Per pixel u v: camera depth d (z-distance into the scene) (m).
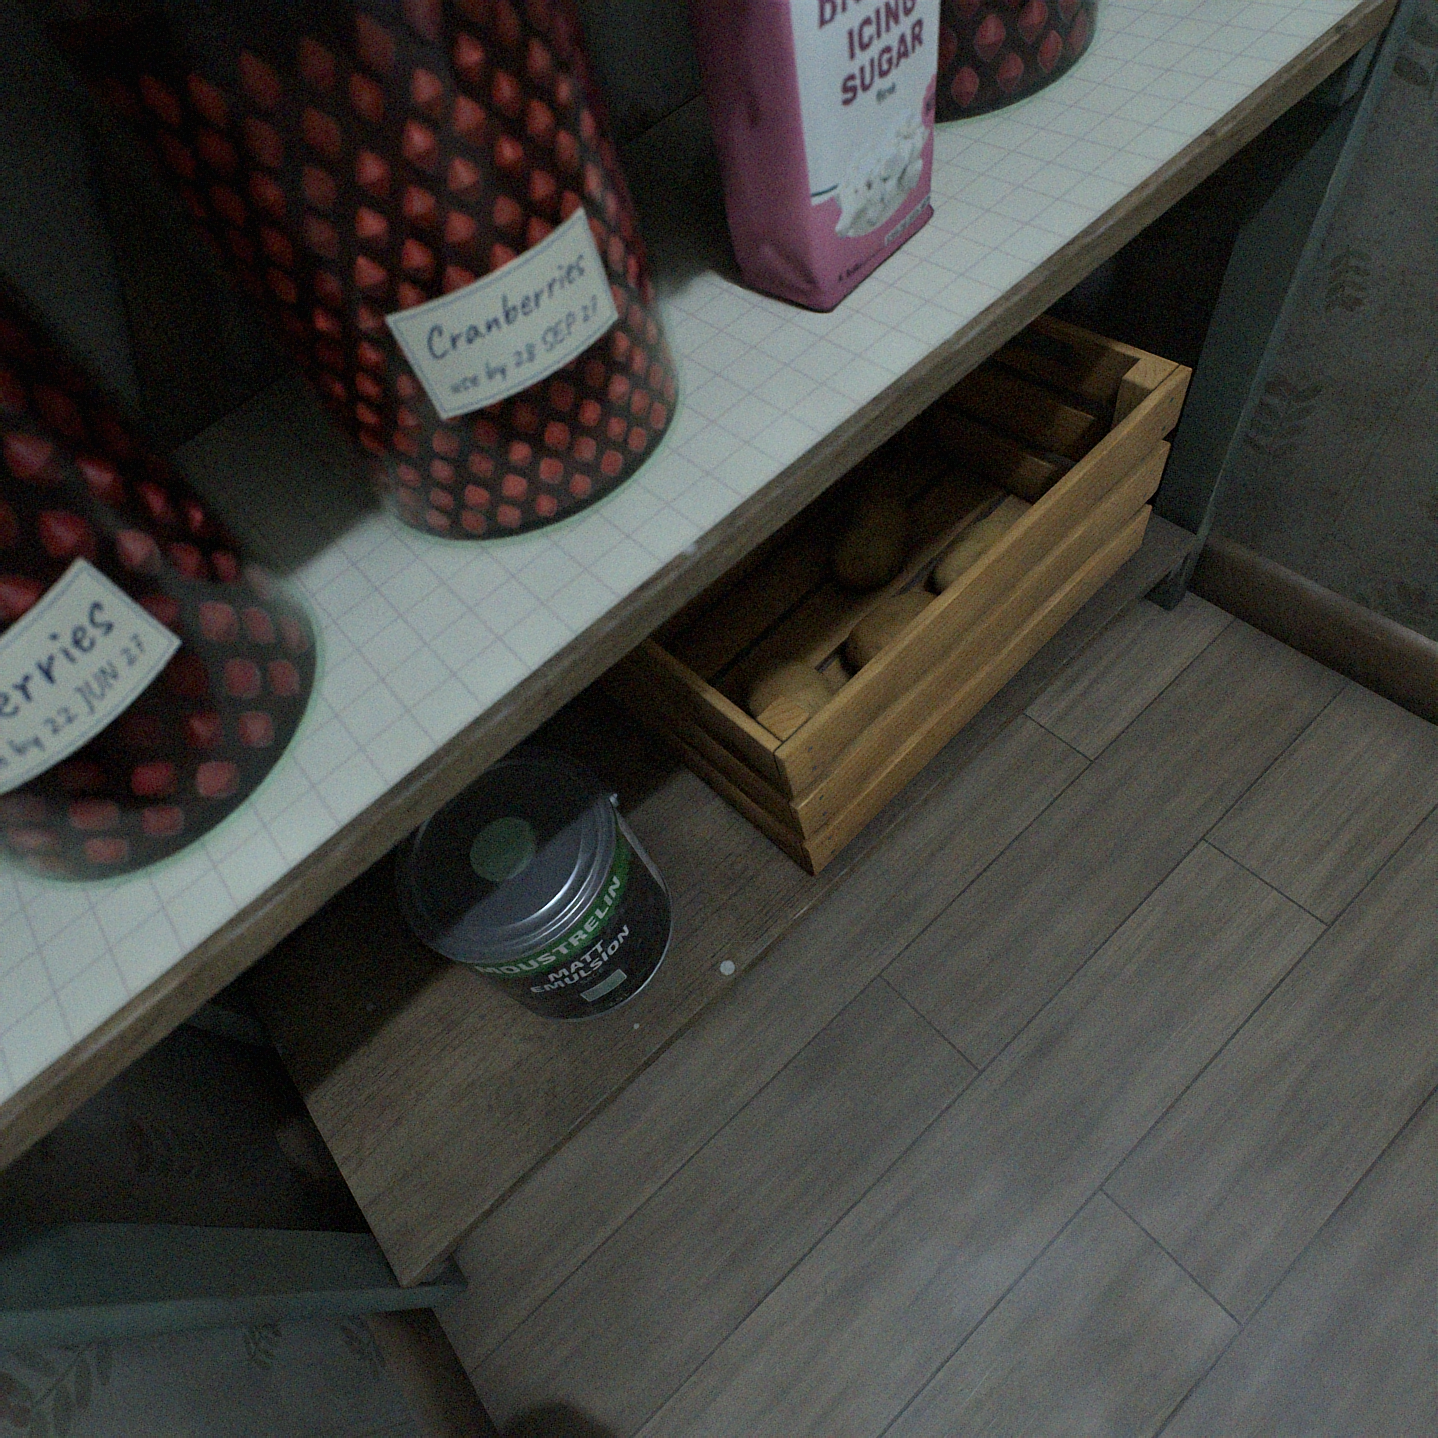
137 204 0.395
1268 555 0.777
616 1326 0.656
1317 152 0.508
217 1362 0.485
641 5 0.503
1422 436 0.613
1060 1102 0.666
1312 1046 0.649
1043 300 0.395
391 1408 0.582
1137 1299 0.598
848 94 0.334
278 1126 0.718
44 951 0.318
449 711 0.333
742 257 0.409
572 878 0.553
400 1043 0.687
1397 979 0.658
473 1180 0.624
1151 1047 0.671
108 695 0.265
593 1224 0.694
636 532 0.358
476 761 0.333
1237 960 0.688
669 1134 0.716
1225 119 0.411
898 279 0.404
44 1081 0.292
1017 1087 0.678
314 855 0.314
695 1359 0.635
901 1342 0.614
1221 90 0.422
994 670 0.674
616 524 0.363
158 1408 0.433
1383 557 0.695
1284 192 0.534
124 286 0.410
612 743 0.784
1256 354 0.614
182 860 0.325
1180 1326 0.586
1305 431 0.675
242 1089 0.723
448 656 0.347
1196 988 0.685
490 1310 0.679
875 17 0.323
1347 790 0.734
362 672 0.353
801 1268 0.649
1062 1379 0.585
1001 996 0.713
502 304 0.282
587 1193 0.706
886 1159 0.673
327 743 0.338
